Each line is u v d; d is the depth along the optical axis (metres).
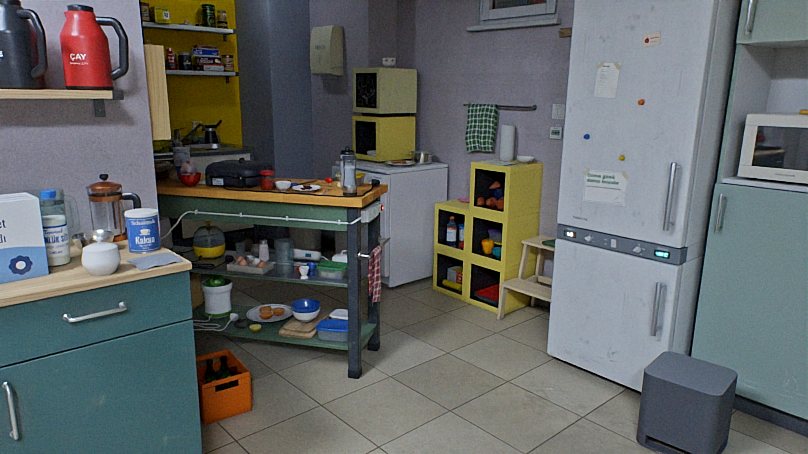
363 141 4.361
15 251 1.443
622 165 2.561
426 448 2.291
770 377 2.428
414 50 4.342
